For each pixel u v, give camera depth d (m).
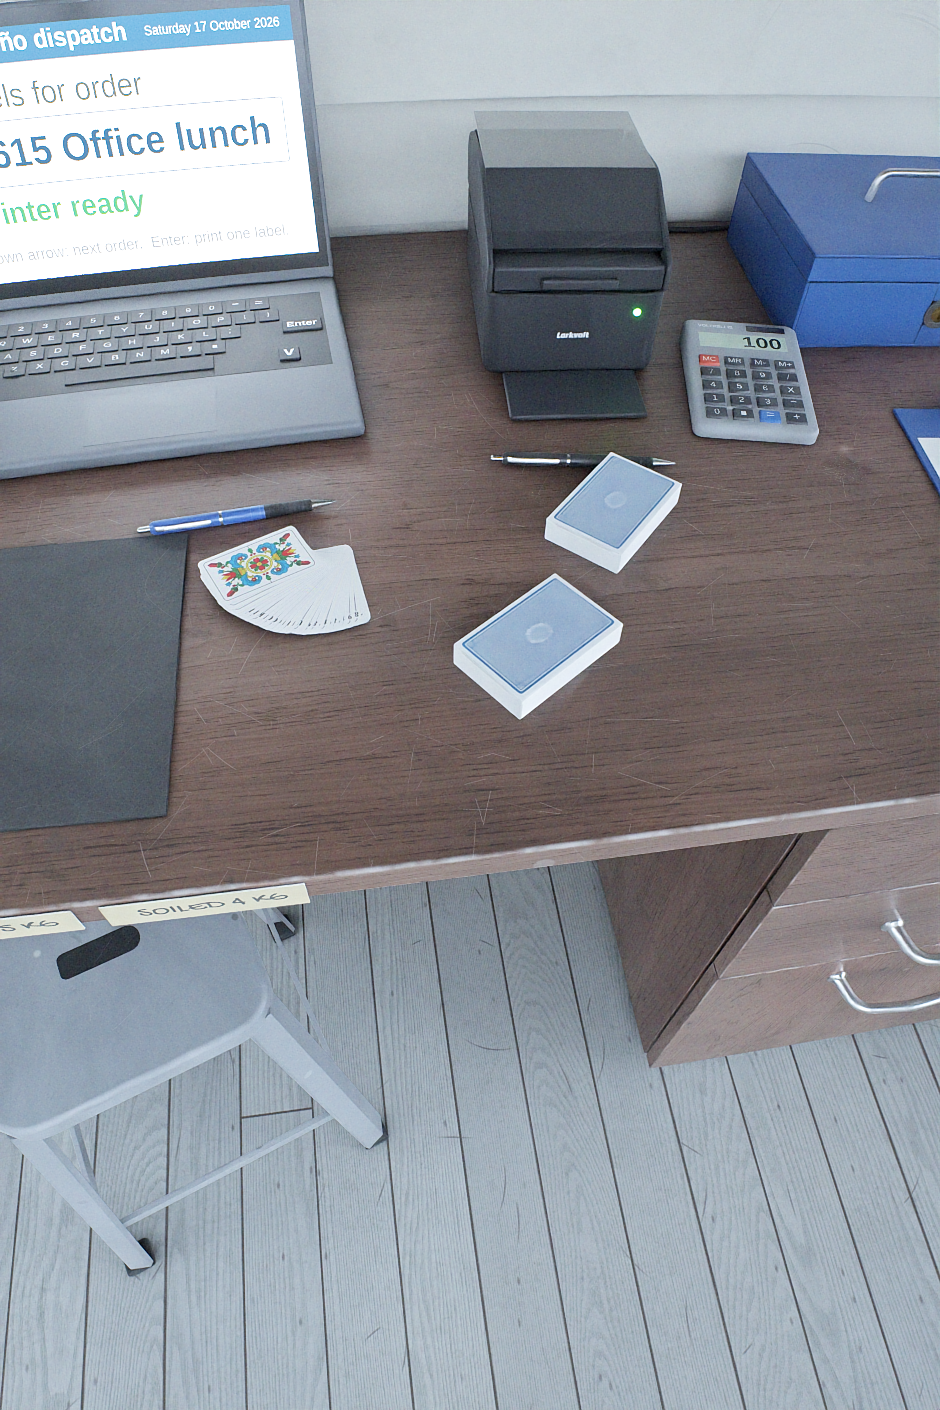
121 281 0.769
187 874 0.478
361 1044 1.142
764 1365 0.946
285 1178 1.048
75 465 0.657
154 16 0.657
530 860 0.501
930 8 0.792
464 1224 1.024
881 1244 1.017
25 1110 0.661
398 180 0.859
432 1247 1.009
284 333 0.748
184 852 0.485
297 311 0.769
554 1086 1.118
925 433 0.715
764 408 0.709
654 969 1.029
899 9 0.790
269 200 0.753
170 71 0.682
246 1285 0.981
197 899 0.476
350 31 0.749
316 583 0.596
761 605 0.602
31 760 0.513
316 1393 0.923
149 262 0.764
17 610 0.580
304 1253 1.002
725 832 0.510
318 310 0.770
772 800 0.513
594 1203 1.040
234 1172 1.050
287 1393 0.922
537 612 0.568
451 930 1.236
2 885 0.471
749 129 0.867
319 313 0.767
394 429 0.702
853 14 0.789
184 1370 0.931
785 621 0.594
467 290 0.826
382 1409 0.916
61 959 0.731
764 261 0.813
